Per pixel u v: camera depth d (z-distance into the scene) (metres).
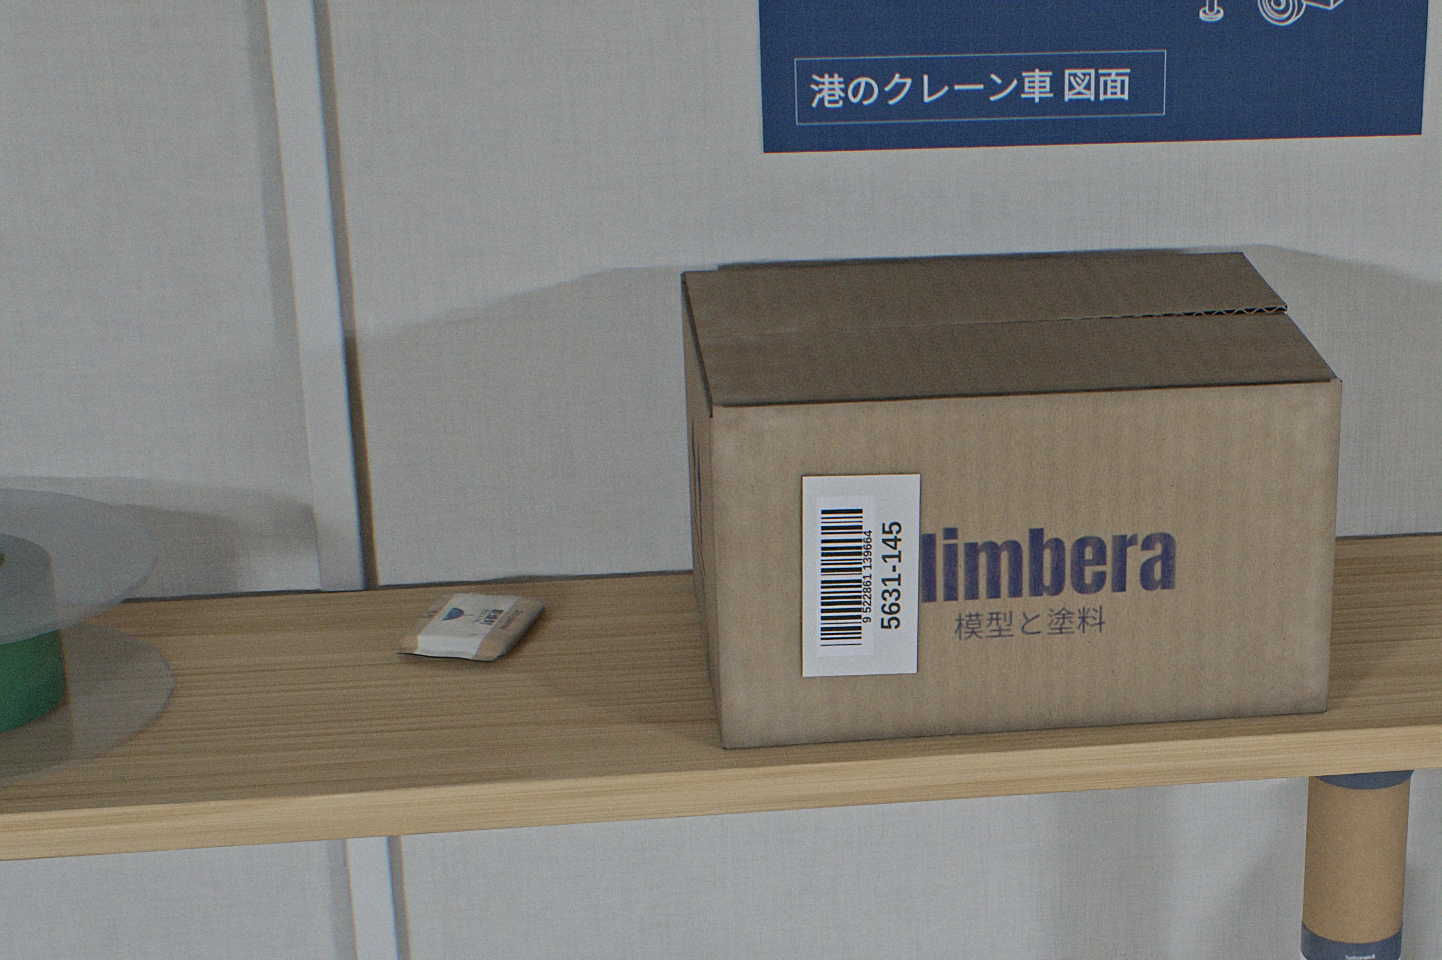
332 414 1.253
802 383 1.122
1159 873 1.421
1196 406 1.133
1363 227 1.313
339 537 1.275
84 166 1.206
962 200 1.276
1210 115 1.280
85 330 1.232
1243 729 1.181
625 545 1.310
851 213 1.270
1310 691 1.189
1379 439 1.354
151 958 1.346
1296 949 1.450
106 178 1.210
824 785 1.150
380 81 1.214
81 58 1.190
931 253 1.283
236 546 1.279
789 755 1.152
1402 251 1.321
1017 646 1.158
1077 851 1.408
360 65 1.210
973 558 1.141
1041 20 1.251
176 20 1.191
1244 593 1.167
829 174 1.262
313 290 1.232
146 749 1.145
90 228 1.216
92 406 1.245
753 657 1.140
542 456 1.287
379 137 1.223
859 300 1.210
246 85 1.205
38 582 1.147
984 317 1.193
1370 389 1.343
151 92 1.200
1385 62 1.284
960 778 1.159
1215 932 1.439
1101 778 1.170
